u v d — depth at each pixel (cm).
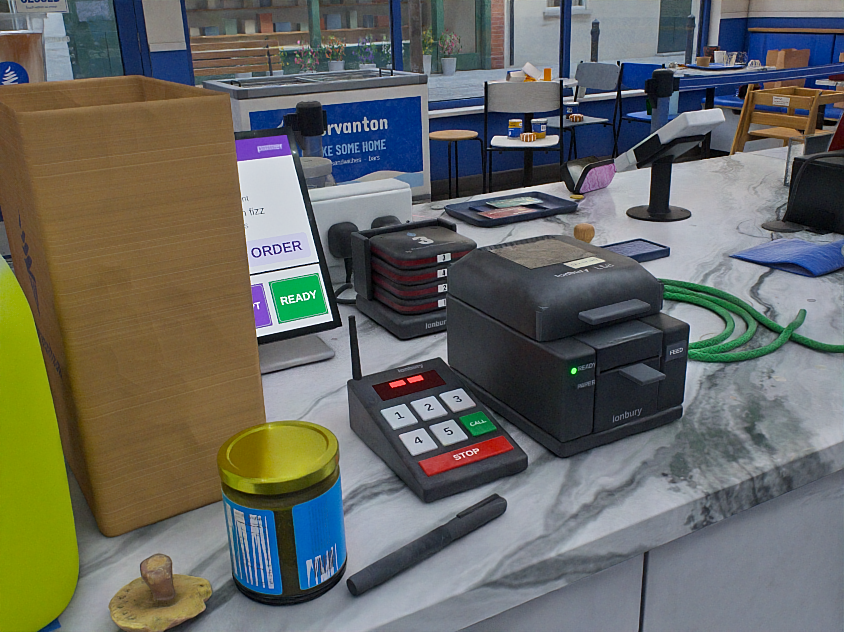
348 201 105.1
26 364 44.1
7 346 43.0
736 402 74.2
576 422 65.1
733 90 672.3
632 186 157.5
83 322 52.9
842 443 67.6
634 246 116.9
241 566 50.9
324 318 85.9
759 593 72.5
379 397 68.3
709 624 70.2
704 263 112.0
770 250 114.0
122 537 58.3
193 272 56.0
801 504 71.5
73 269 51.7
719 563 68.2
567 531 57.3
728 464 64.6
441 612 51.5
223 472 49.0
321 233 104.6
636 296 68.3
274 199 85.7
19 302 43.9
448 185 569.8
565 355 62.9
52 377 64.2
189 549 56.8
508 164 589.6
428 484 60.5
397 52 535.2
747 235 124.0
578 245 75.4
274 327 83.6
